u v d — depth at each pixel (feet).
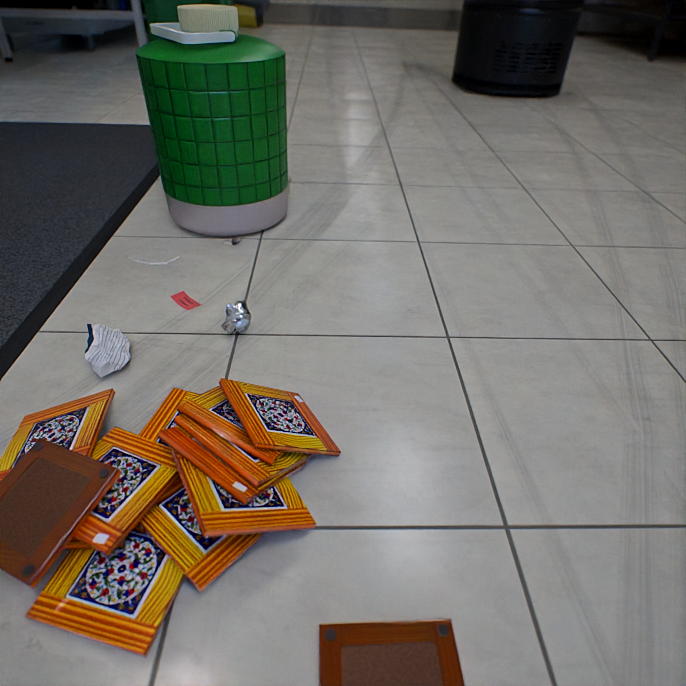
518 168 4.334
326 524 1.550
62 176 3.743
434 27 13.713
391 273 2.802
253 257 2.897
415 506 1.611
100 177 3.749
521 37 6.215
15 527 1.377
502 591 1.401
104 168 3.906
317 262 2.875
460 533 1.540
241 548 1.405
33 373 2.050
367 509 1.597
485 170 4.259
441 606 1.363
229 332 2.241
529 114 5.943
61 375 2.046
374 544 1.502
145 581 1.343
